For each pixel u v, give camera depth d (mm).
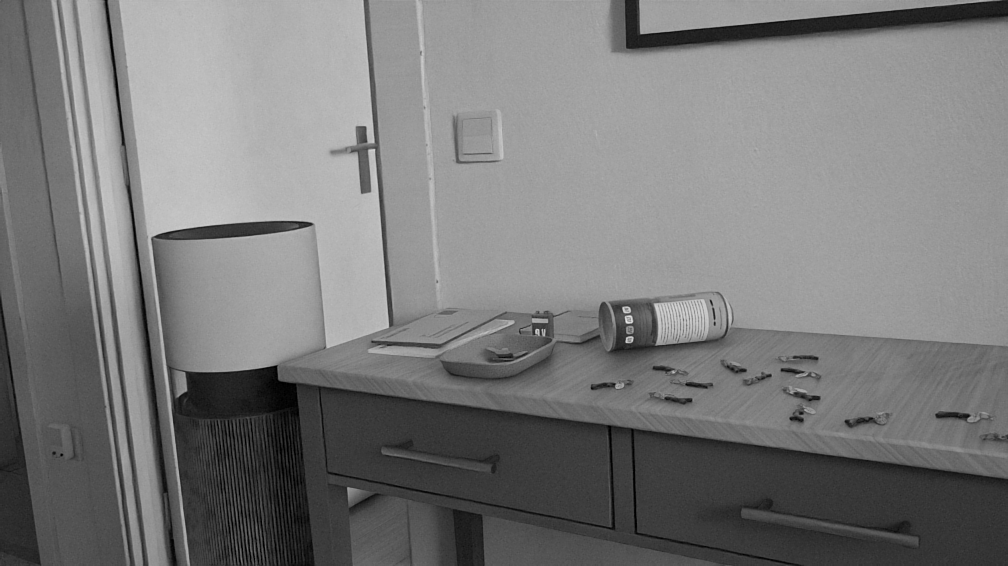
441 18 1515
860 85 1201
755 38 1260
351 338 2765
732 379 1073
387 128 1591
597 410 1013
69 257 2127
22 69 2124
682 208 1355
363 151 2766
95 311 2121
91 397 2175
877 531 859
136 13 2110
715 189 1325
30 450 2349
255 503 1390
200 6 2257
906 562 885
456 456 1149
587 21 1383
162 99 2178
